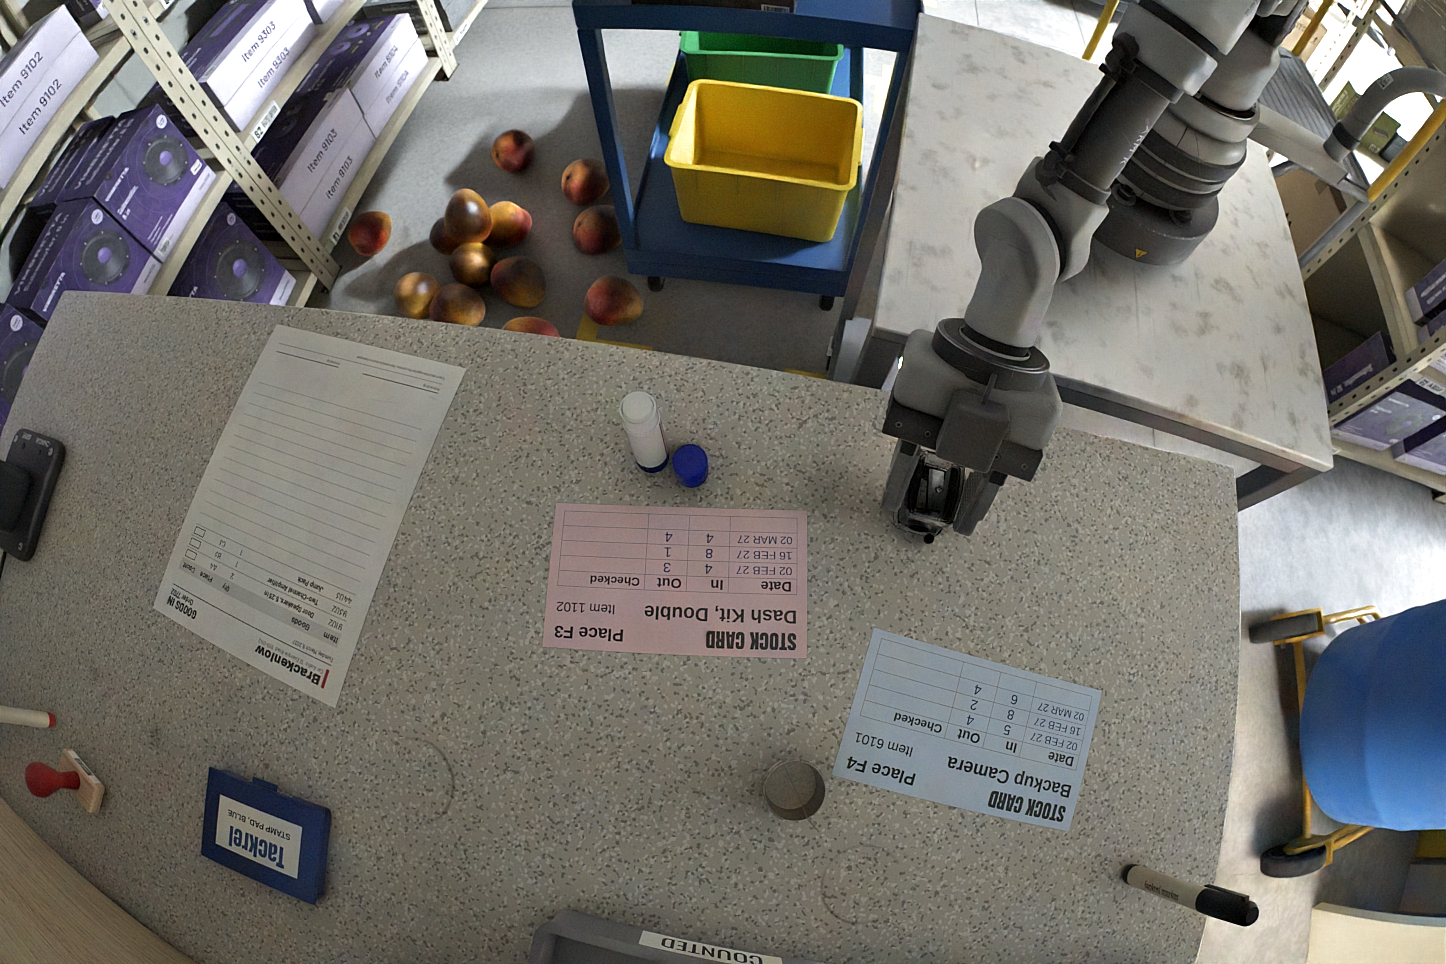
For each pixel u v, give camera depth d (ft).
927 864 1.222
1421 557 4.246
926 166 1.881
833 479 1.509
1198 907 0.887
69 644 1.387
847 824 1.259
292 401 1.616
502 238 5.205
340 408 1.602
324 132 4.816
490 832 1.263
